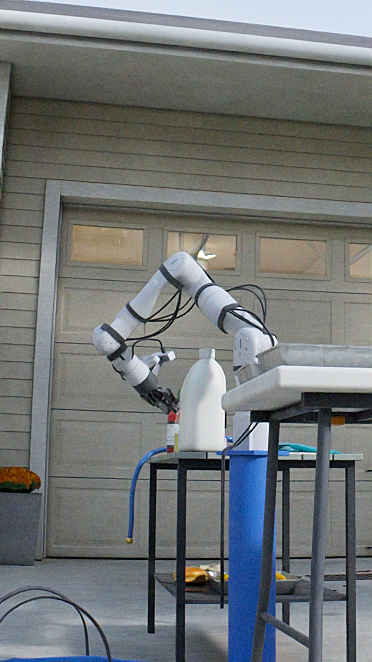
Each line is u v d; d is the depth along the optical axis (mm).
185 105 7338
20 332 6691
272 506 2210
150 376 3119
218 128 7479
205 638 3370
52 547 6589
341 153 7711
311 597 1758
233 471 2672
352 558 2882
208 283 3013
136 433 6962
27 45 6277
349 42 8371
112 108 7288
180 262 3049
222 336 7324
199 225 7483
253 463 2659
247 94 7147
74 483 6744
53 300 6968
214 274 7418
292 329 7485
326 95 7183
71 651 2997
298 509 7145
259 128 7574
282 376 1774
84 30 6201
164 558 6791
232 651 2543
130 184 7177
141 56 6484
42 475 6468
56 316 7010
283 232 7658
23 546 5952
